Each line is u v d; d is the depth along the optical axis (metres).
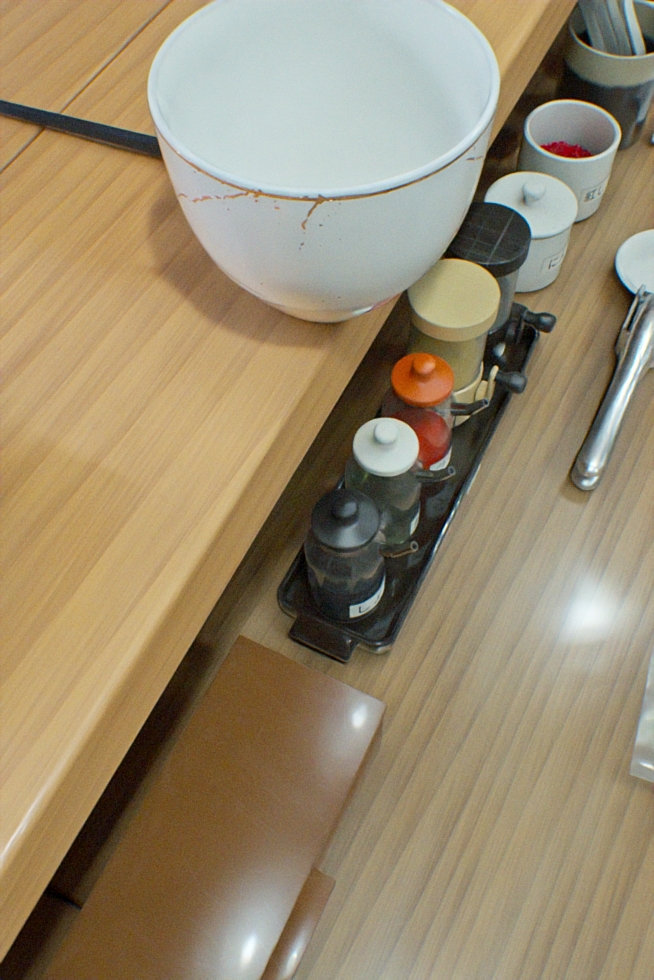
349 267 0.228
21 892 0.214
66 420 0.263
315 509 0.545
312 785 0.502
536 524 0.654
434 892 0.530
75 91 0.343
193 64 0.248
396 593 0.624
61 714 0.218
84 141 0.327
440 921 0.523
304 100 0.277
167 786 0.503
